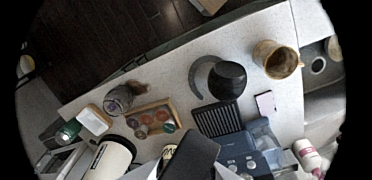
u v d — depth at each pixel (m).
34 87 1.508
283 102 0.457
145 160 0.675
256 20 0.353
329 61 0.563
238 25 0.364
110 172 0.493
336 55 0.519
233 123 0.480
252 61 0.405
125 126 0.578
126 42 1.319
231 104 0.445
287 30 0.353
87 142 0.662
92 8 1.192
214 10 0.508
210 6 0.503
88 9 1.197
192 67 0.418
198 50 0.406
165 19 1.194
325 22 0.323
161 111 0.462
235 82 0.323
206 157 0.139
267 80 0.427
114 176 0.496
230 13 0.984
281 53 0.364
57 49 1.412
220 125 0.486
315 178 0.466
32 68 1.300
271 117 0.489
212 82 0.347
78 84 1.602
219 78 0.331
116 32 1.282
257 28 0.362
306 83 0.628
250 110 0.484
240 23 0.361
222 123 0.484
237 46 0.390
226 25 0.368
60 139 0.488
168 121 0.492
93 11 1.204
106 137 0.592
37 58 1.298
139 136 0.528
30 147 1.248
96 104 0.539
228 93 0.336
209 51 0.404
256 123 0.473
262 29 0.361
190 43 0.399
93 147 0.675
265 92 0.443
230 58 0.408
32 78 1.420
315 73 0.598
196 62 0.410
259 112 0.481
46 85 1.656
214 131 0.505
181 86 0.466
